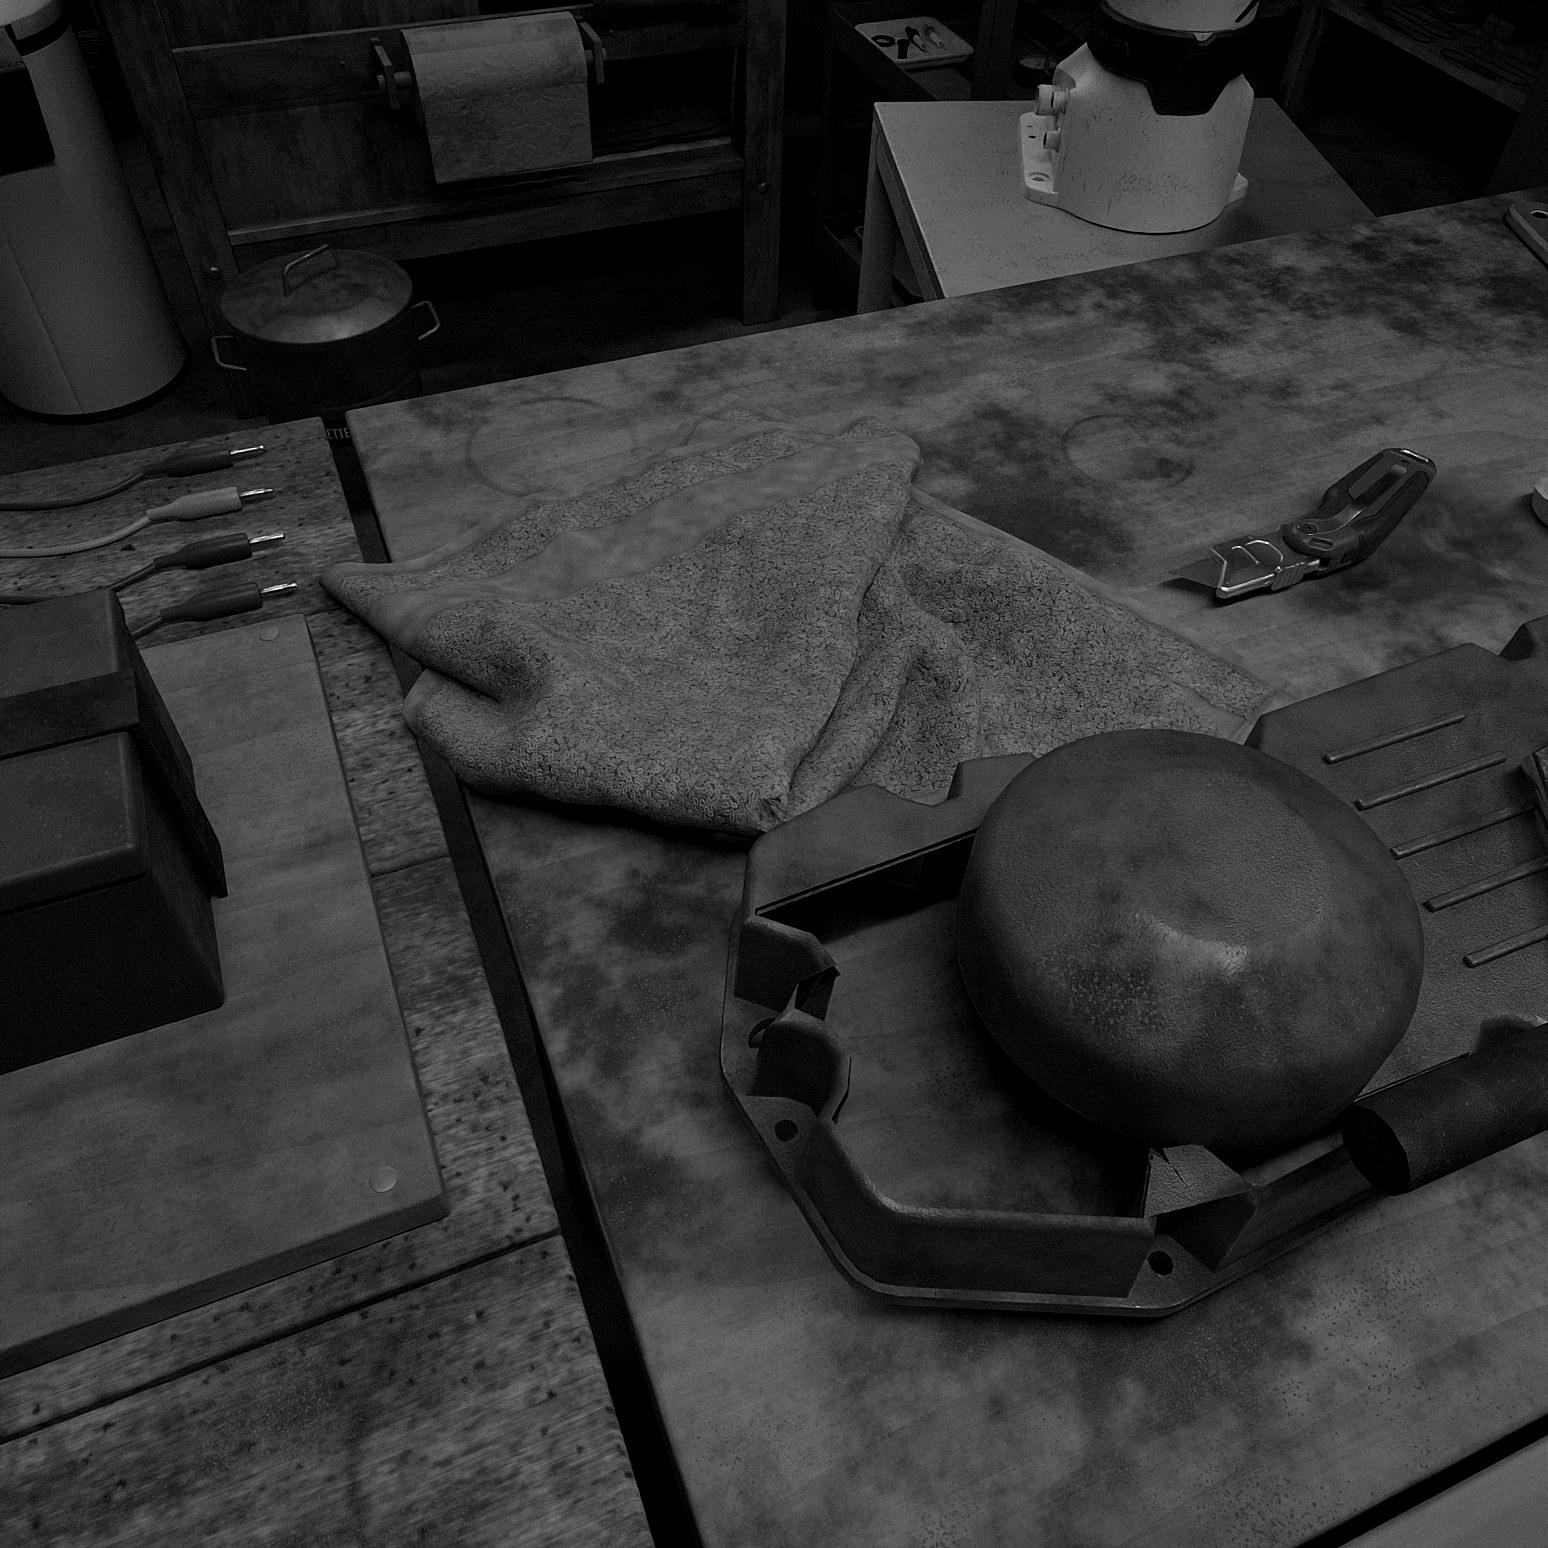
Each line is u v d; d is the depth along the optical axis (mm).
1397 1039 331
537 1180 388
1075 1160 397
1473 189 2874
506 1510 330
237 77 1786
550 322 2379
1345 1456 344
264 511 597
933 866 436
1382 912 342
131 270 2039
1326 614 571
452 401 661
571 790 452
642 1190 387
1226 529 610
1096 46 953
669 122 2238
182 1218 359
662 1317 363
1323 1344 363
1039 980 332
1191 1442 345
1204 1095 317
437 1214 375
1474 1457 1147
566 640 516
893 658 488
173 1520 326
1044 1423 347
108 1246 353
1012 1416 348
